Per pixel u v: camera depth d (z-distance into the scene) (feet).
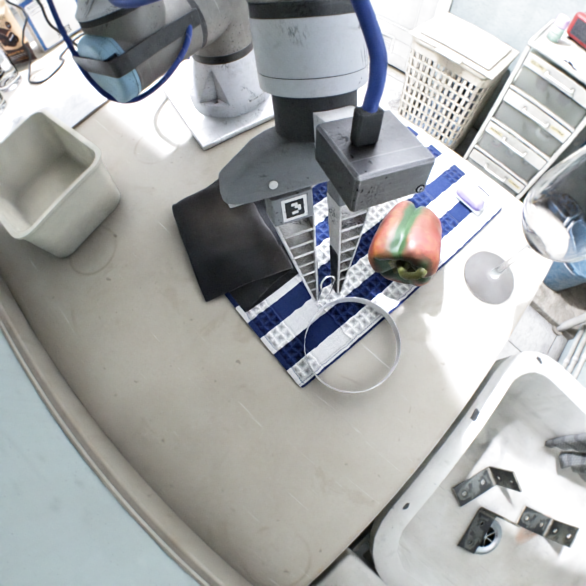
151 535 0.862
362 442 1.107
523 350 4.052
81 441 0.964
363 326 1.230
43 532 0.555
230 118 1.535
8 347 1.044
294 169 0.675
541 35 2.790
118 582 0.601
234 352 1.211
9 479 0.596
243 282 1.236
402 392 1.161
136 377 1.179
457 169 1.464
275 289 1.273
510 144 3.867
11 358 1.011
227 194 0.684
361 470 1.076
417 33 3.545
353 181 0.461
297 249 0.911
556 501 1.674
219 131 1.508
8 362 0.975
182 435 1.115
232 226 1.307
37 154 1.412
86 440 0.968
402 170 0.465
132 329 1.238
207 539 0.997
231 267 1.249
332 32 0.456
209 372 1.188
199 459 1.089
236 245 1.272
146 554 0.778
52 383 1.052
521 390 1.625
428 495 1.265
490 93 4.032
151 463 1.080
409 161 0.465
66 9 1.778
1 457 0.628
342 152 0.472
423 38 3.509
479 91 4.702
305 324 1.233
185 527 0.981
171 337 1.229
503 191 1.439
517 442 1.817
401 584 1.137
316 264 0.949
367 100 0.412
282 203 0.748
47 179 1.473
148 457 1.087
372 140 0.473
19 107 1.677
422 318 1.247
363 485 1.059
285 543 0.995
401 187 0.500
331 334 1.222
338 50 0.481
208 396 1.160
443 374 1.178
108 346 1.216
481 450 1.813
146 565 0.735
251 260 1.251
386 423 1.127
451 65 3.555
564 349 4.025
